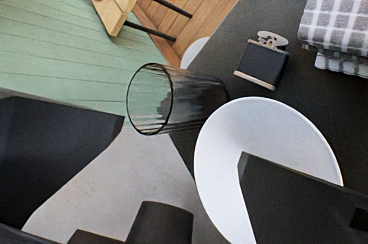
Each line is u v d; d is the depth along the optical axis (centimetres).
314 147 17.5
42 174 7.1
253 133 21.6
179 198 51.3
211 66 27.9
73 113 7.6
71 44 76.6
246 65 22.0
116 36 103.4
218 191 20.0
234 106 19.1
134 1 88.9
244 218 18.7
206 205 18.6
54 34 75.0
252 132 21.5
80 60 73.0
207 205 18.6
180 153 29.0
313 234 6.2
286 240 7.1
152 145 59.2
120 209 41.1
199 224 49.1
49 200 35.3
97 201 39.7
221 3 116.1
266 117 20.2
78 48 77.6
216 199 19.4
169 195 50.2
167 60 116.8
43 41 68.9
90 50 81.1
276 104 16.8
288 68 22.0
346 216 5.4
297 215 7.0
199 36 122.2
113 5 94.5
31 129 6.1
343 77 19.0
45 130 6.6
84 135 8.7
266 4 24.4
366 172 17.1
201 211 52.2
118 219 39.6
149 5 155.2
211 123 19.9
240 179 11.5
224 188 20.4
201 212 52.0
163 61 114.3
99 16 108.4
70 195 37.8
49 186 7.6
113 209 40.4
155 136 62.7
